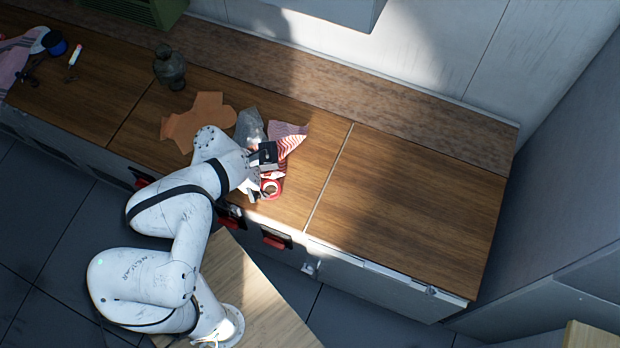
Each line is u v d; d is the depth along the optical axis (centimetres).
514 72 122.8
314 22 139.5
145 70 146.5
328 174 130.4
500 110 139.1
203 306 88.4
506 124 139.8
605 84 92.3
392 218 124.6
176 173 79.9
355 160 132.5
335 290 176.2
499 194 128.6
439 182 129.9
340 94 143.2
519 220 122.5
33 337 162.4
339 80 145.8
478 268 118.5
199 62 148.2
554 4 98.2
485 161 133.5
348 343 167.0
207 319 87.4
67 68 146.9
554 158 111.5
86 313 168.3
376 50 139.4
